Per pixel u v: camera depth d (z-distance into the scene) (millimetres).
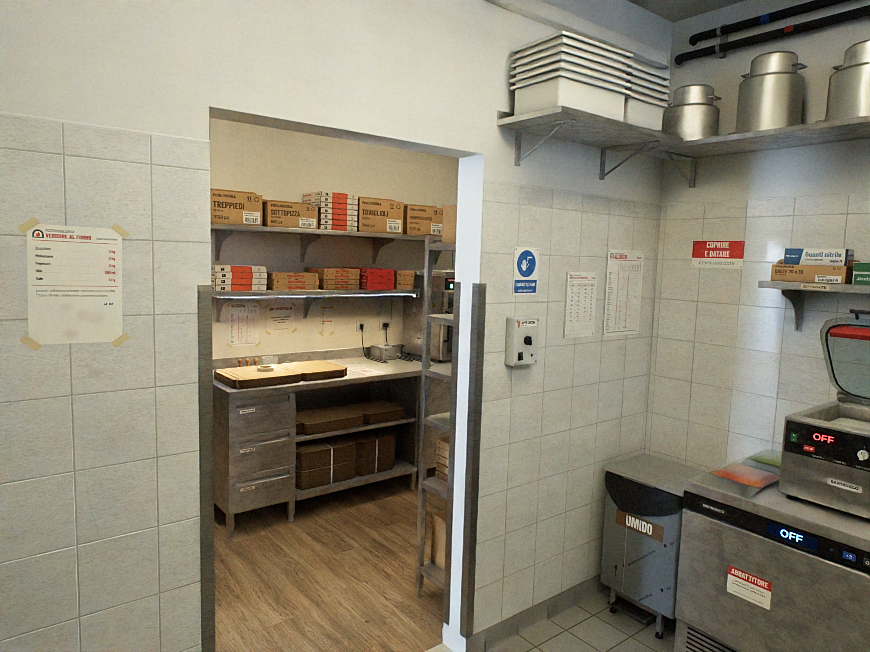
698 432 3032
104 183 1568
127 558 1697
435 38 2168
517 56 2337
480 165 2375
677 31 3034
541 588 2851
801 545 2034
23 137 1453
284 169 4262
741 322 2843
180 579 1795
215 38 1706
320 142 4410
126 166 1596
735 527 2206
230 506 3555
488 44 2322
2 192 1439
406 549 3547
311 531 3741
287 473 3784
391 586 3145
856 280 2292
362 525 3844
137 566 1716
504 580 2684
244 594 3032
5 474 1500
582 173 2738
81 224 1546
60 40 1483
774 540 2108
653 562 2764
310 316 4502
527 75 2294
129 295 1631
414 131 2152
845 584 1934
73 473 1593
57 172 1503
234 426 3521
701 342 3000
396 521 3917
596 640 2748
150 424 1698
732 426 2897
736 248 2843
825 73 2534
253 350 4257
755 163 2769
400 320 5012
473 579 2559
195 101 1690
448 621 2655
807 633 2028
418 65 2135
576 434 2897
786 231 2674
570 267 2745
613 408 3062
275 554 3443
